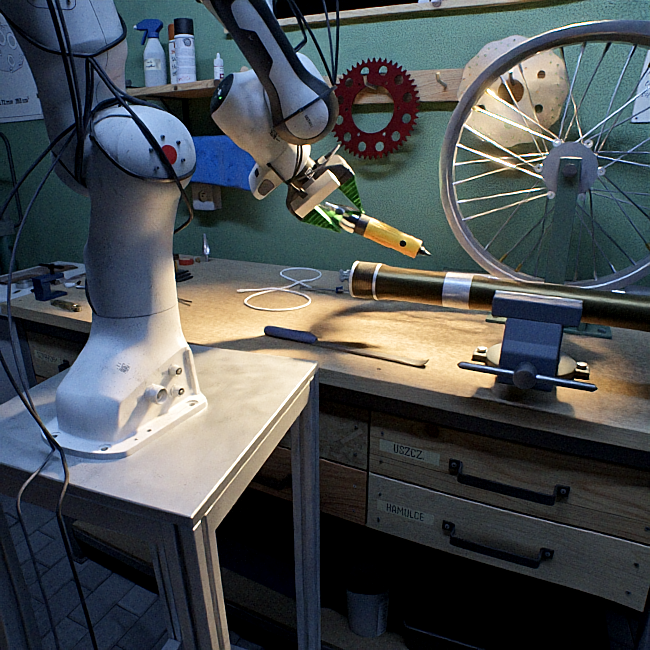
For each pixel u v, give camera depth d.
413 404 0.846
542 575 0.840
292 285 1.405
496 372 0.722
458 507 0.872
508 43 1.120
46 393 0.721
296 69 0.661
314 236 1.584
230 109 0.750
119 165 0.497
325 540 1.366
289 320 1.129
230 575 1.354
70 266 1.887
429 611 1.233
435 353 0.943
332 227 1.001
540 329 0.721
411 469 0.890
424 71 1.264
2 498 1.868
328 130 0.731
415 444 0.870
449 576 1.338
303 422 0.835
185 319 1.139
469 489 0.851
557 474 0.772
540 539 0.820
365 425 0.904
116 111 0.516
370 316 1.153
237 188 1.654
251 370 0.795
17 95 1.978
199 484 0.526
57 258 2.182
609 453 0.724
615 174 1.167
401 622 1.208
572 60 1.130
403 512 0.928
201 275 1.536
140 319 0.617
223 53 1.520
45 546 1.645
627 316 0.698
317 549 0.955
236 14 0.607
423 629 1.182
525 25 1.148
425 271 0.832
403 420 0.865
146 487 0.520
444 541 0.909
